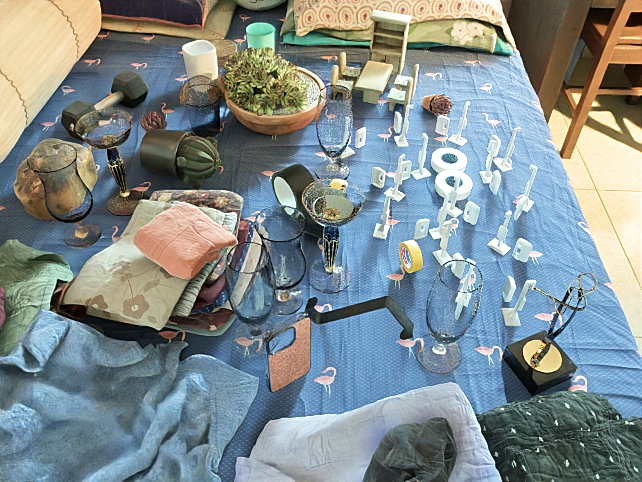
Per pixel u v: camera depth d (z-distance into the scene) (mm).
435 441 760
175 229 907
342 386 919
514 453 767
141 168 1279
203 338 975
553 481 751
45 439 793
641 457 795
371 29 1646
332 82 1446
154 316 862
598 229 1841
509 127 1416
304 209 1088
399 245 1088
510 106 1474
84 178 1184
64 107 1435
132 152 1318
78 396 812
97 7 1580
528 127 1418
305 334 851
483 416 826
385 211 1116
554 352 930
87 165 1189
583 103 1928
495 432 800
